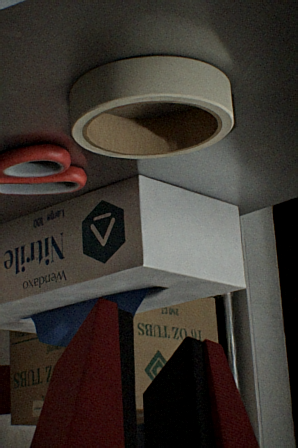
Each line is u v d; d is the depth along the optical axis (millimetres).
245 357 2348
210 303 2369
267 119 581
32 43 466
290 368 3391
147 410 91
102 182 677
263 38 476
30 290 719
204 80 493
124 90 483
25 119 558
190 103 492
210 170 666
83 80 502
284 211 3769
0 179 631
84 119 505
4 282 742
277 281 2482
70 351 87
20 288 728
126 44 474
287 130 600
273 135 607
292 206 3709
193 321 2304
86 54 482
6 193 654
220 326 2444
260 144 622
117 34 463
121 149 557
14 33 455
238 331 2380
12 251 742
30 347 2325
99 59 488
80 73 503
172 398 87
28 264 726
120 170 655
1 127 568
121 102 487
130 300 728
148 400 92
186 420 82
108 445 71
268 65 507
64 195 701
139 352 2137
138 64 486
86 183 677
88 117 503
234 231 739
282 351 2420
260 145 624
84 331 85
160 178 676
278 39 478
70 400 75
